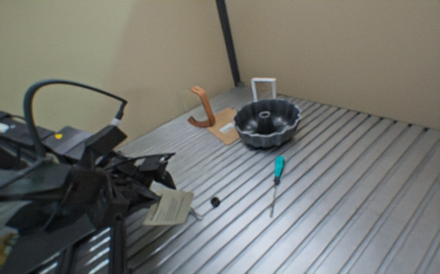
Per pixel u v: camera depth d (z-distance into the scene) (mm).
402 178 367
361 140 482
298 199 406
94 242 457
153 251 392
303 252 311
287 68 739
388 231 301
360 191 370
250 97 942
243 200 433
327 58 572
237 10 796
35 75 608
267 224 369
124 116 843
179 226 424
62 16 581
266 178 479
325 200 375
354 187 391
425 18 358
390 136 464
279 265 305
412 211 314
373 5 411
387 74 462
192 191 518
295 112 566
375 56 462
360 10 436
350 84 557
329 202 369
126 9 666
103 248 435
